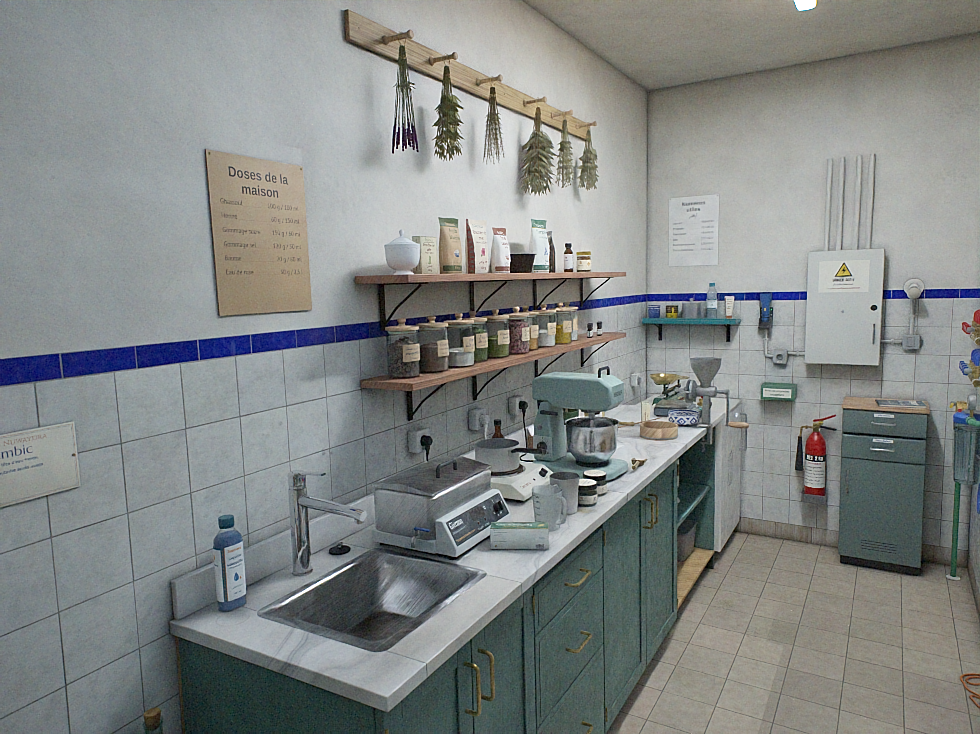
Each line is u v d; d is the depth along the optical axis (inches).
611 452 99.71
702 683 108.87
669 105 167.10
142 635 59.31
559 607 77.02
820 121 151.66
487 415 103.24
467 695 60.45
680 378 165.77
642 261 171.46
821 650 117.66
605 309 150.83
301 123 72.33
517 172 113.46
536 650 72.27
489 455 93.45
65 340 52.78
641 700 104.87
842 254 148.07
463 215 99.94
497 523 75.87
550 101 122.97
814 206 154.21
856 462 146.46
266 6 67.91
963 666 112.63
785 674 111.00
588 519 83.32
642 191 169.14
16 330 49.90
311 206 73.97
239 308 66.16
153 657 60.27
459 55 97.39
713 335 168.48
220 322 64.63
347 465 80.53
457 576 69.78
